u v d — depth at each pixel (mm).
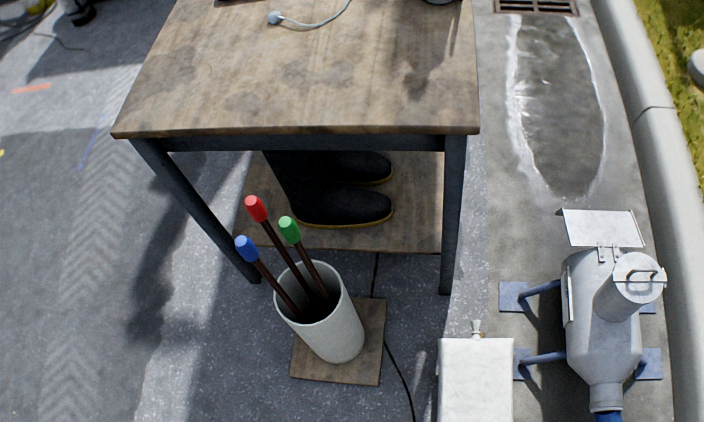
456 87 824
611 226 1249
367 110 827
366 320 1491
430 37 900
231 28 1015
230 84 918
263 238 1444
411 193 1443
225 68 946
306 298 1325
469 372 1223
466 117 787
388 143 951
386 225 1402
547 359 1267
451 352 1271
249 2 1058
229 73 936
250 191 1539
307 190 1261
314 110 846
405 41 904
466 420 1164
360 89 855
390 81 854
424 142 933
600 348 1080
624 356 1060
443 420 1182
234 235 1465
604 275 1163
